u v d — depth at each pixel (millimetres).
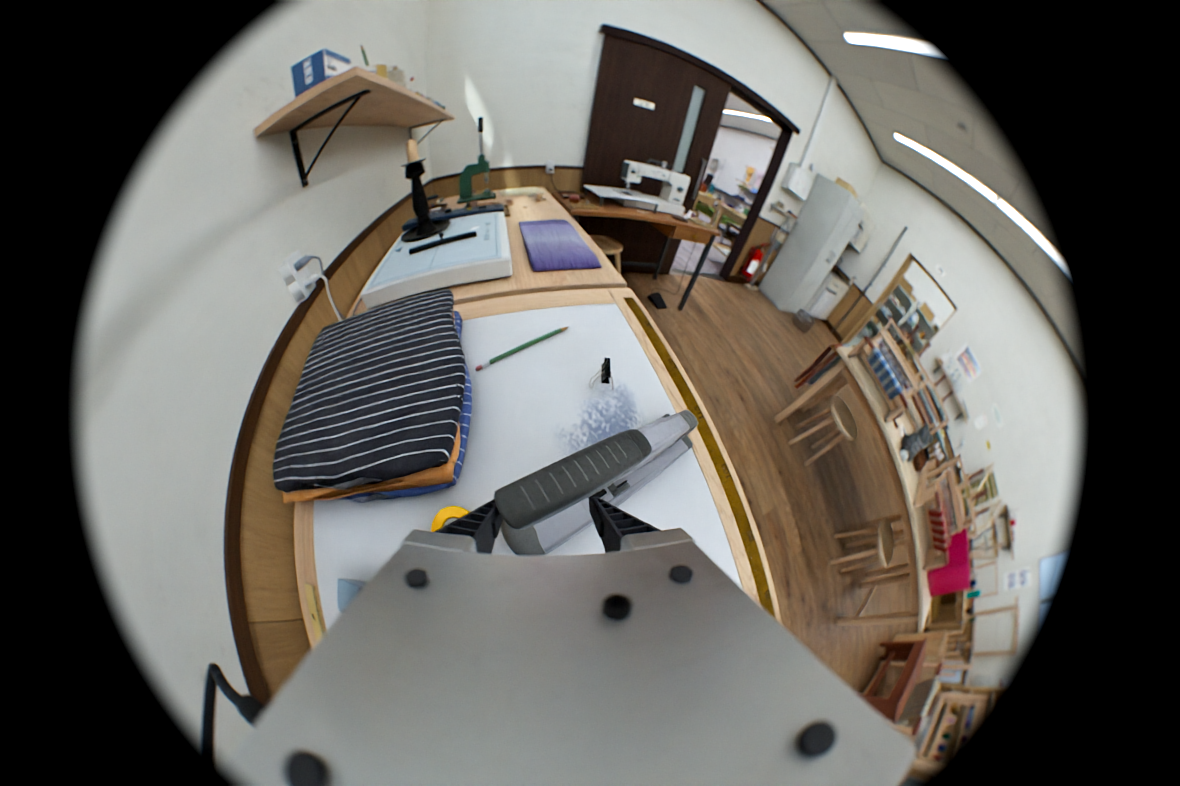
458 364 280
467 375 332
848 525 1015
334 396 235
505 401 337
